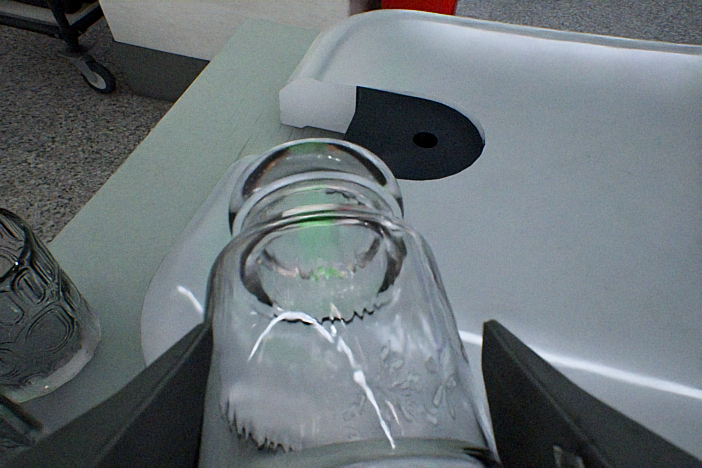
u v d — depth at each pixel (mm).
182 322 292
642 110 434
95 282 382
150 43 1410
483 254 322
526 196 357
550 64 489
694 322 295
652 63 498
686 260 324
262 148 497
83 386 328
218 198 362
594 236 335
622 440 65
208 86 564
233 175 380
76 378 332
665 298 305
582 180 369
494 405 98
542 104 436
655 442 65
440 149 401
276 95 559
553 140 400
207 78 575
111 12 1370
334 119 496
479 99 439
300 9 1220
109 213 429
